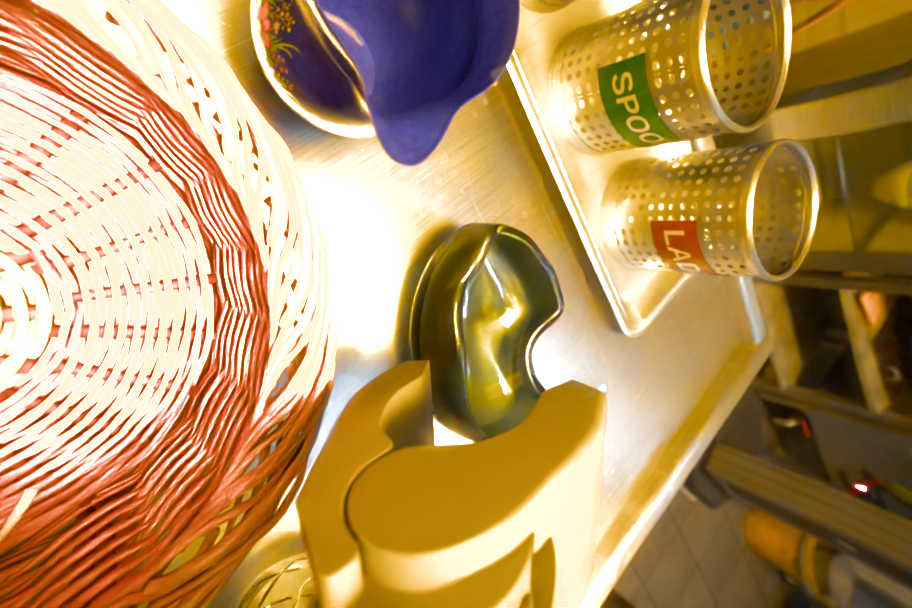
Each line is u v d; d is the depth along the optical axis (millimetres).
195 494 211
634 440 485
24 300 196
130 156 219
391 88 292
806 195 376
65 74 196
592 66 337
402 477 147
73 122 206
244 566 284
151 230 224
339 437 166
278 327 201
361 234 305
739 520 2514
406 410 204
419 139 188
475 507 135
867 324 1771
